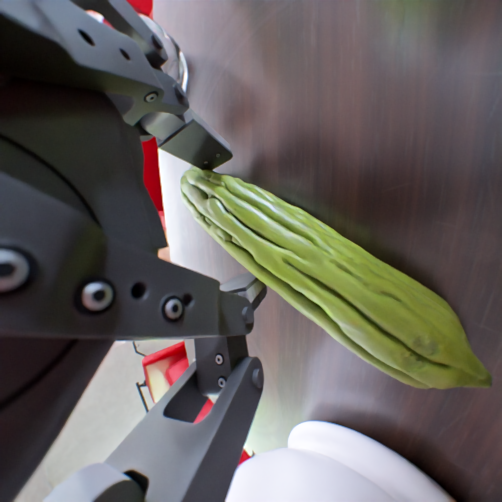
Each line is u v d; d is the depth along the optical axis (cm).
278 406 12.9
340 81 6.3
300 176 8.3
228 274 14.2
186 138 7.1
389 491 5.6
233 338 5.3
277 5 7.2
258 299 7.9
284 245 5.6
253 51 8.7
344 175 7.0
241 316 5.2
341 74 6.2
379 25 5.0
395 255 6.2
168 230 22.3
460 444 5.4
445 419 5.7
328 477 5.8
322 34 6.3
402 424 6.8
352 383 8.2
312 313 5.5
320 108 7.0
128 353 288.8
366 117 6.0
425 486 5.4
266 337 12.3
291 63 7.5
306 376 10.3
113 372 271.1
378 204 6.3
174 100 5.2
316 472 6.0
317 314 5.4
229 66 10.1
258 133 9.6
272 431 14.2
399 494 5.5
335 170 7.2
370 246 6.8
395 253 6.2
